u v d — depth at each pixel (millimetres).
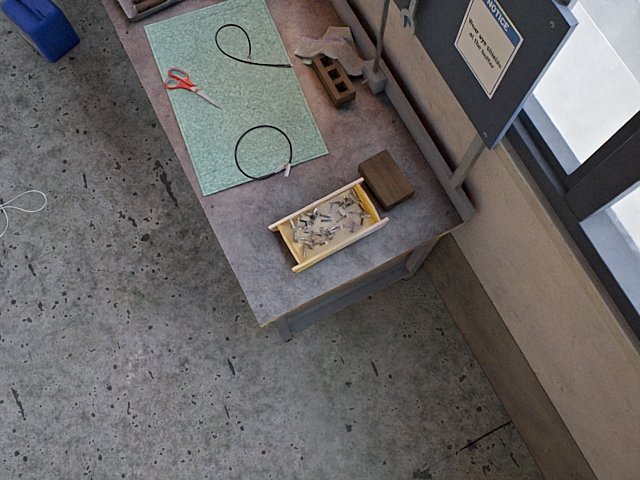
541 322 1740
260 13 1965
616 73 1461
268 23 1955
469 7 1163
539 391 2014
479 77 1251
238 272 1728
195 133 1842
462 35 1237
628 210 1364
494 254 1832
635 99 1442
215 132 1844
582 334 1538
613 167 1100
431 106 1761
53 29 2738
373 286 2437
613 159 1090
